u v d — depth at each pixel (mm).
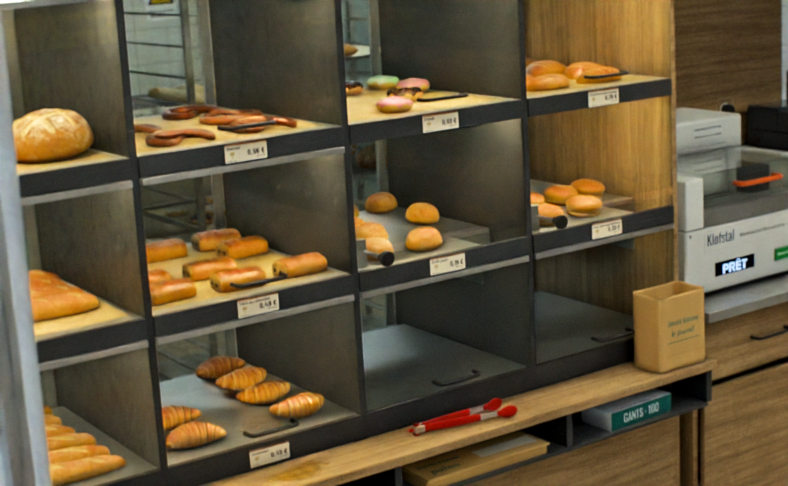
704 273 3937
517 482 3640
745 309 3893
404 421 3404
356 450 3274
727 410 3977
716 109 4705
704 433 3940
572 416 3760
